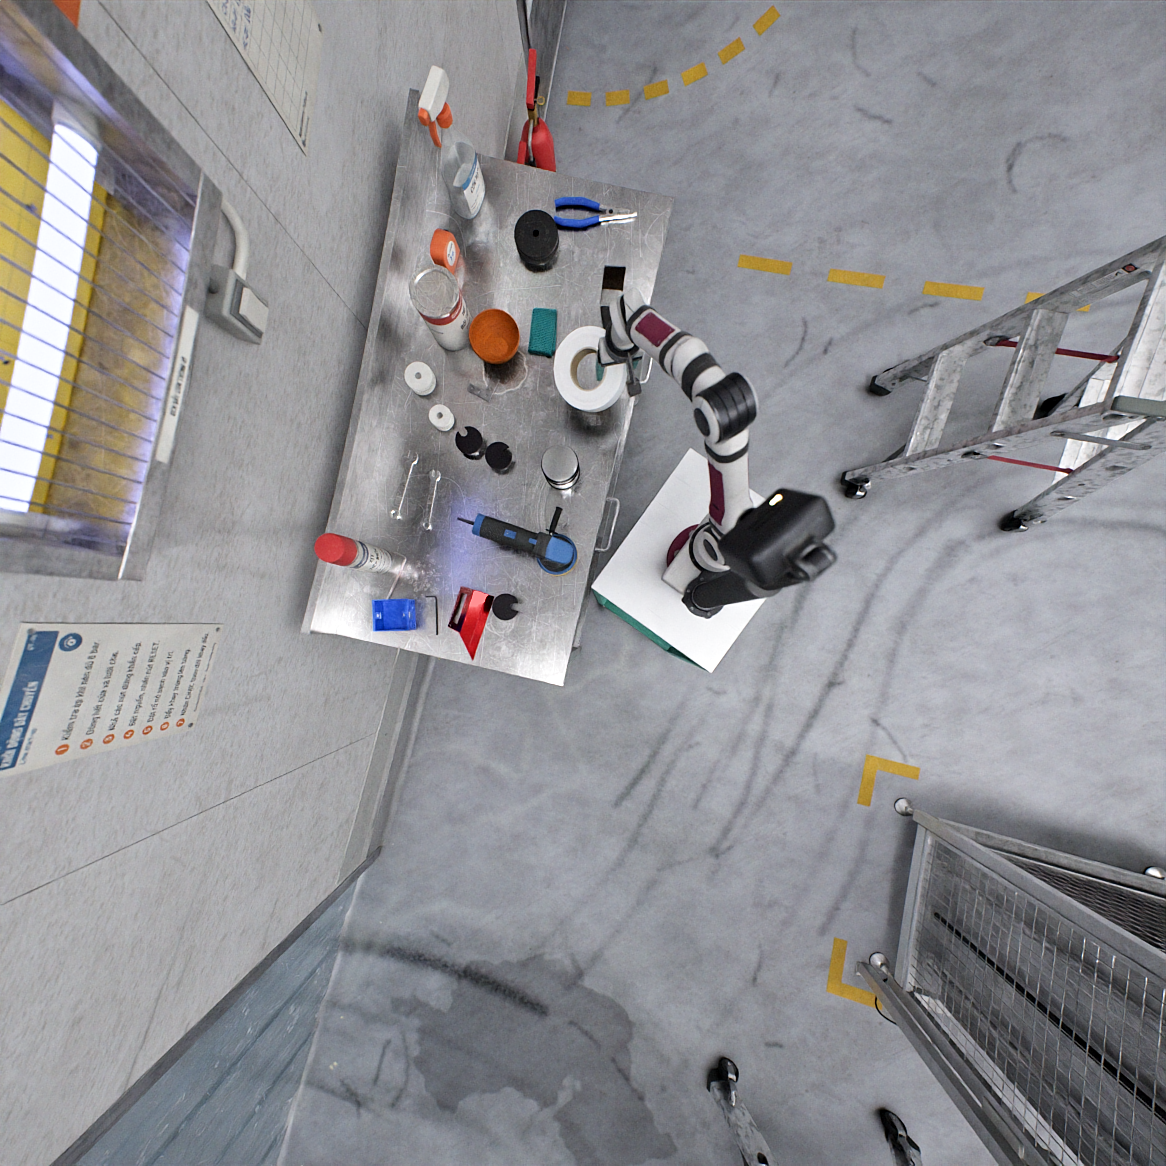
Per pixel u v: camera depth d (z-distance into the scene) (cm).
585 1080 201.8
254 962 139.3
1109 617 199.4
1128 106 204.7
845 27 209.5
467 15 142.7
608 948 202.7
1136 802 197.3
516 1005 203.5
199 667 94.2
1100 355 163.4
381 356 113.4
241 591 99.8
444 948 205.2
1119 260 136.3
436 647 117.9
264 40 85.1
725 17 211.4
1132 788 197.5
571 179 119.7
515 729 206.6
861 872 199.9
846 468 204.5
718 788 202.7
